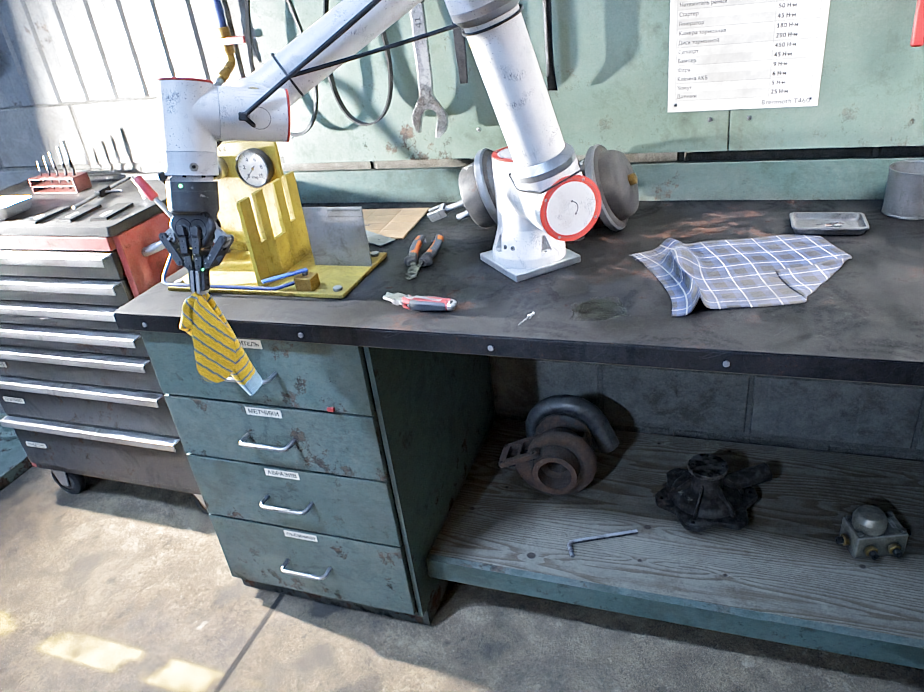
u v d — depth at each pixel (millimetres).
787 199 1606
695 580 1570
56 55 2116
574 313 1250
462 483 1947
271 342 1425
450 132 1774
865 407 1812
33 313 1900
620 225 1541
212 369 1161
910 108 1425
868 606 1458
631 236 1530
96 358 1929
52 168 2342
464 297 1363
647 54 1538
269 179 1574
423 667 1680
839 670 1546
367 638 1772
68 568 2120
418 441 1633
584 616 1751
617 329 1183
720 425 1980
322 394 1450
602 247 1496
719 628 1514
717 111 1547
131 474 2174
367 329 1301
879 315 1120
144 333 1538
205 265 1095
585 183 1216
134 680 1745
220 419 1596
